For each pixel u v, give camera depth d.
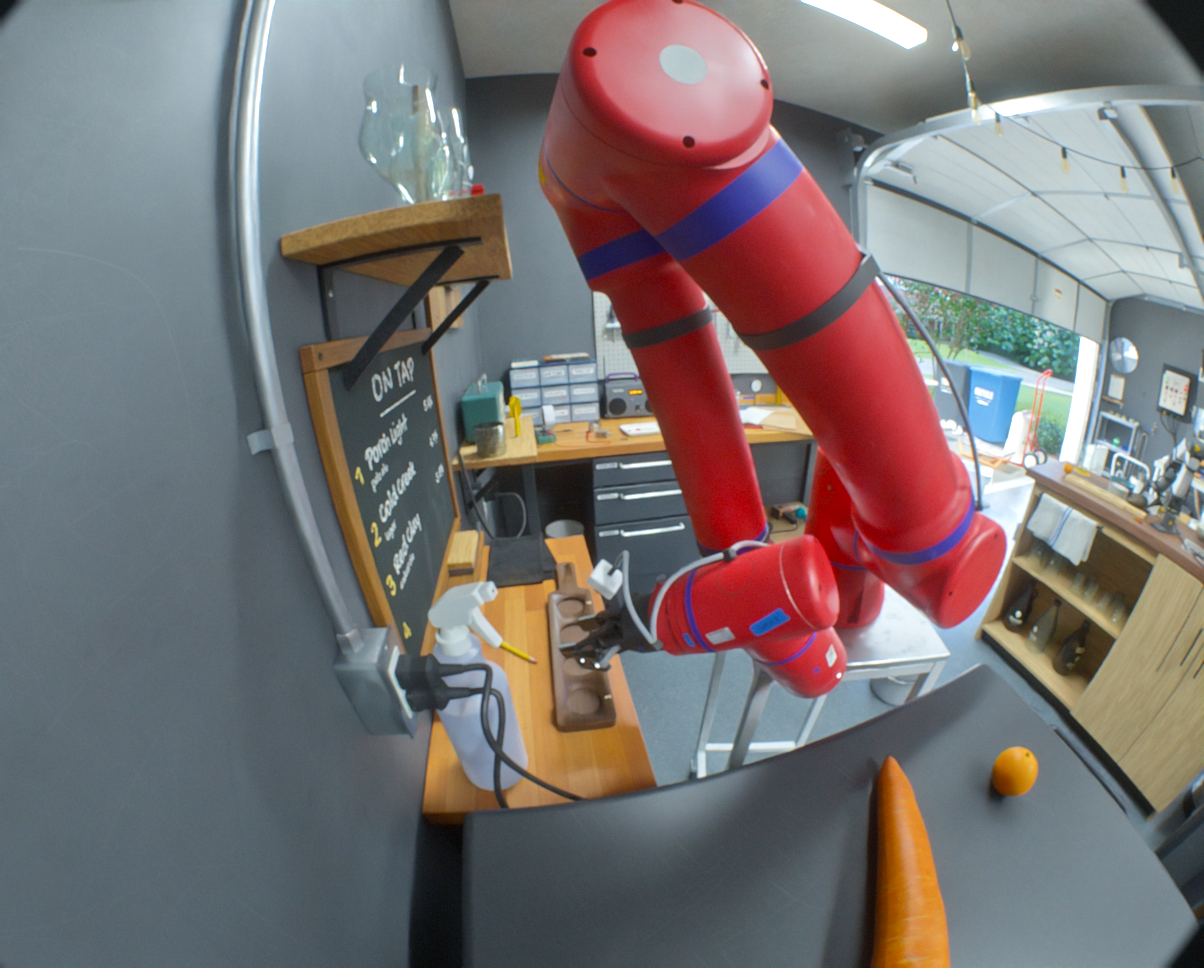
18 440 0.067
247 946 0.103
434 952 0.306
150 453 0.149
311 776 0.242
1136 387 2.343
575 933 0.218
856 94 1.370
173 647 0.149
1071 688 0.994
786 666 0.427
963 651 1.521
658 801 0.326
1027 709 0.299
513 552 0.998
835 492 0.584
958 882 0.175
